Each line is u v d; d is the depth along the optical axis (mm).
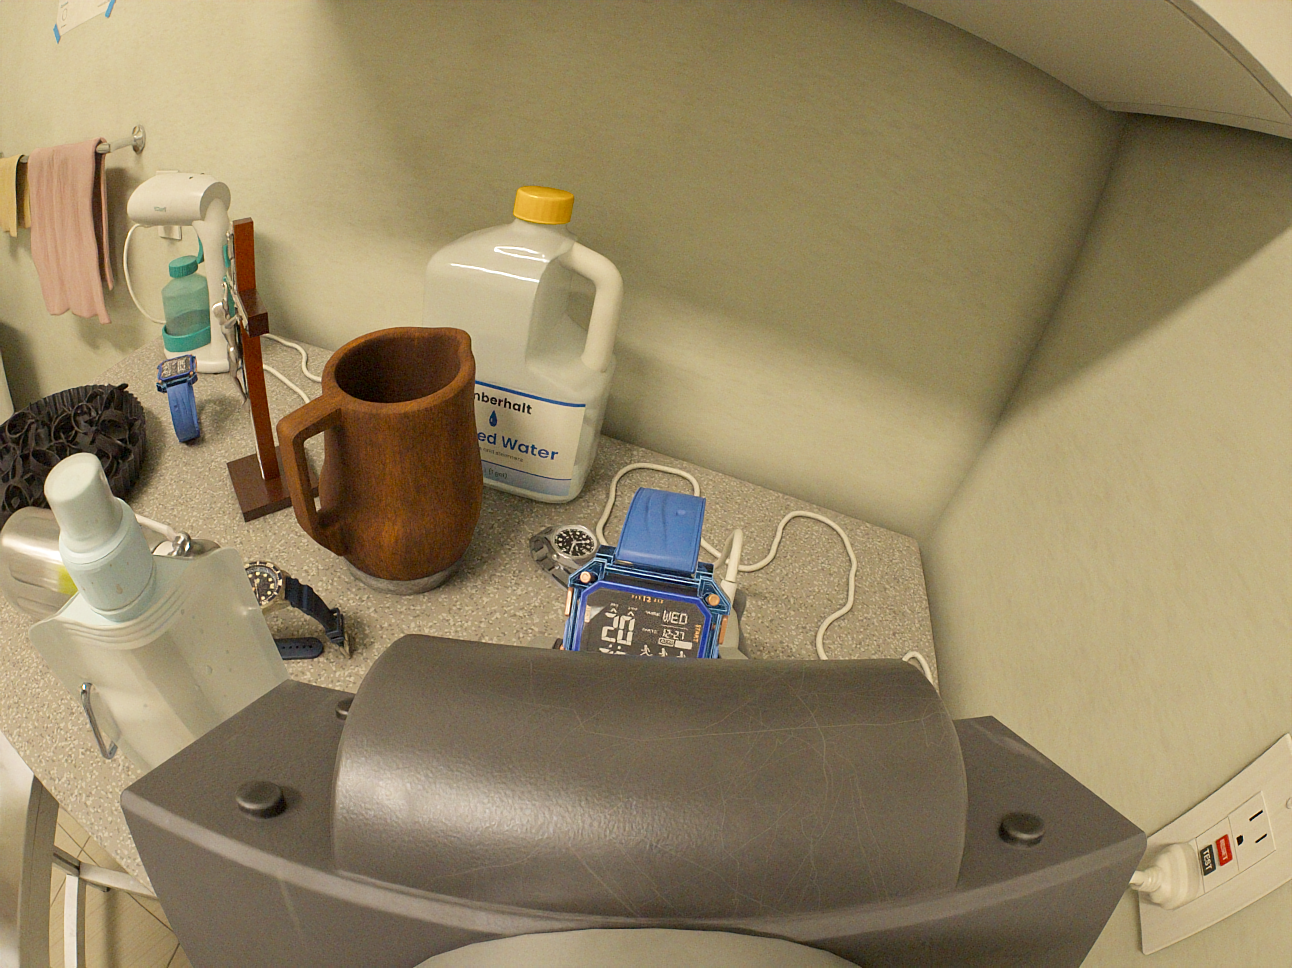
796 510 635
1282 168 148
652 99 460
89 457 434
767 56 412
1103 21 177
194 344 595
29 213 624
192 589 157
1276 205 162
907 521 652
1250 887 95
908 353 542
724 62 425
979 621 475
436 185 551
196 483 460
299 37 457
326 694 81
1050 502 415
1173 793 180
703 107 455
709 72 434
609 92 463
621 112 473
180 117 531
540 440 509
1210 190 228
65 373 947
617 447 653
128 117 535
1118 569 303
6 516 303
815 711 54
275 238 625
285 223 609
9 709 223
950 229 460
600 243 556
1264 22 76
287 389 605
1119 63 219
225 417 542
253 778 53
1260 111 128
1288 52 77
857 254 501
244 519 442
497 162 525
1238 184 196
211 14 434
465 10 429
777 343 573
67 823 668
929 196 448
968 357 525
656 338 602
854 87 409
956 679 477
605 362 512
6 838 198
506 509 539
